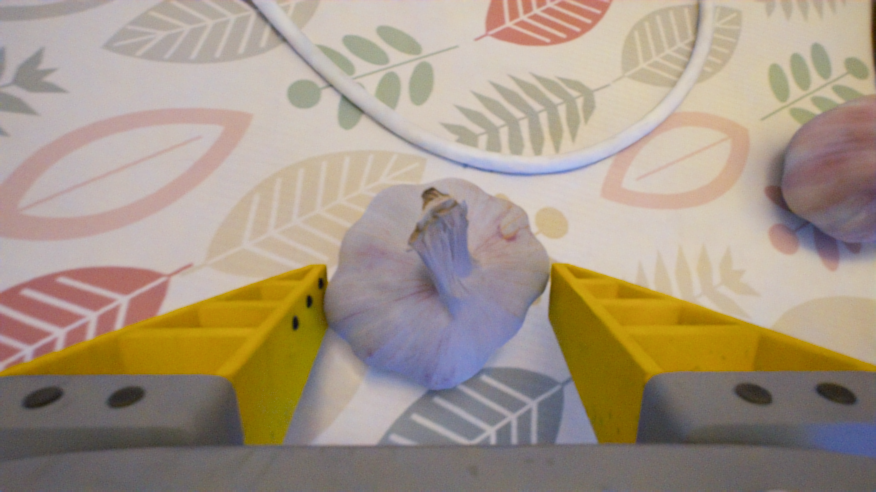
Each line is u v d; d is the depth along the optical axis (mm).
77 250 140
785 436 62
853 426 62
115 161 151
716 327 90
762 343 87
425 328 109
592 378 98
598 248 166
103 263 140
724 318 94
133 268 141
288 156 162
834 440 62
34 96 154
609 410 89
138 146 154
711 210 178
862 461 52
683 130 189
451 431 140
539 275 125
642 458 50
